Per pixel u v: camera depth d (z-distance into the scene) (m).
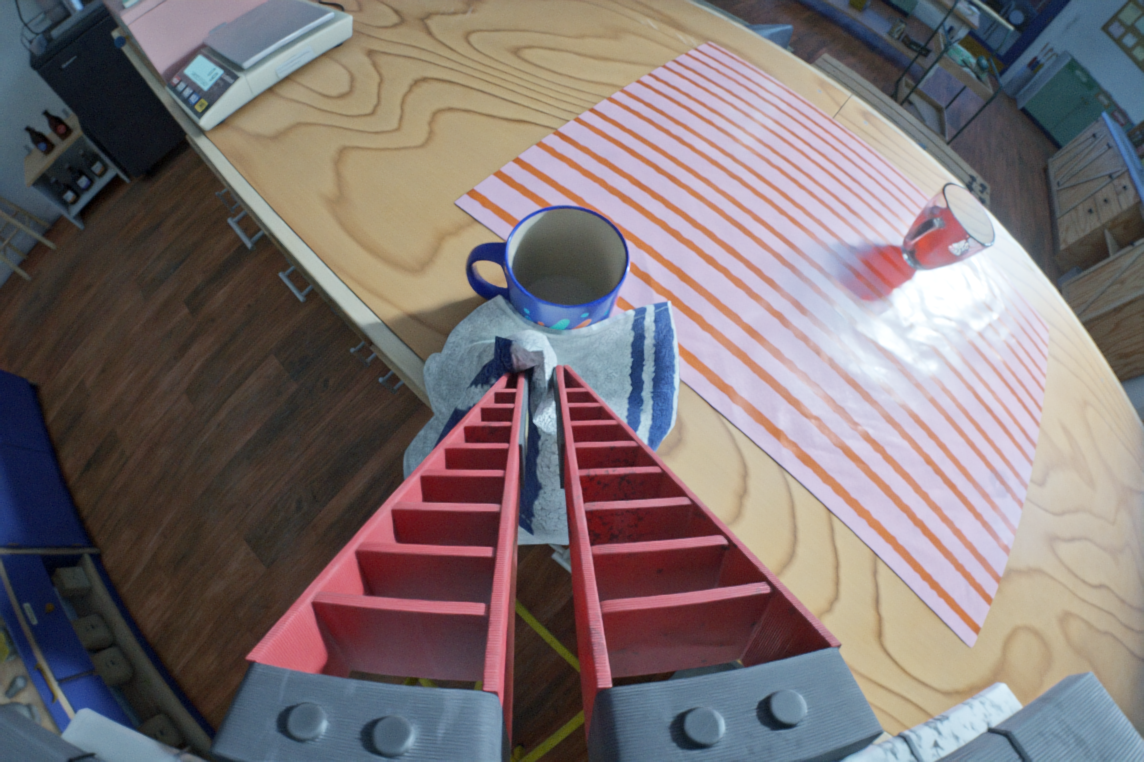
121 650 0.833
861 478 0.330
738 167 0.438
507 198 0.394
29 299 1.277
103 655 0.754
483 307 0.311
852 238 0.422
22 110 0.942
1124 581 0.300
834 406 0.351
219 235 1.464
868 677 0.270
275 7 0.434
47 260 1.358
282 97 0.437
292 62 0.432
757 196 0.425
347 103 0.434
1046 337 0.421
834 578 0.300
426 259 0.366
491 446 0.088
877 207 0.447
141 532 1.058
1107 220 1.467
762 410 0.344
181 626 0.977
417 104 0.436
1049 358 0.410
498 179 0.401
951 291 0.417
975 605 0.292
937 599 0.294
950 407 0.363
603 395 0.327
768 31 1.073
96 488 1.074
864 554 0.308
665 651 0.053
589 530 0.070
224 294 1.379
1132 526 0.331
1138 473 0.365
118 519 1.055
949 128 2.305
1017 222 2.043
